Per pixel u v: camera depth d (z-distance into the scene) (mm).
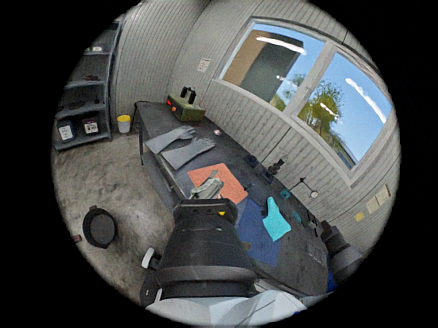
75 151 497
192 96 803
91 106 549
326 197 587
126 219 615
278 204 579
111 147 1000
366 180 330
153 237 656
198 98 1172
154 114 681
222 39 749
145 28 487
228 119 1002
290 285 166
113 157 940
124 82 927
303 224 508
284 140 744
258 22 509
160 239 678
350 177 465
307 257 303
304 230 474
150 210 841
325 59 361
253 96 837
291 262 272
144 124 544
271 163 852
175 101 769
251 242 323
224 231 82
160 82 1440
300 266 253
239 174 634
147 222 732
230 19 581
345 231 429
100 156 800
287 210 569
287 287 168
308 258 297
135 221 662
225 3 460
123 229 528
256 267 240
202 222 88
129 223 609
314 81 503
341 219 480
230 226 99
